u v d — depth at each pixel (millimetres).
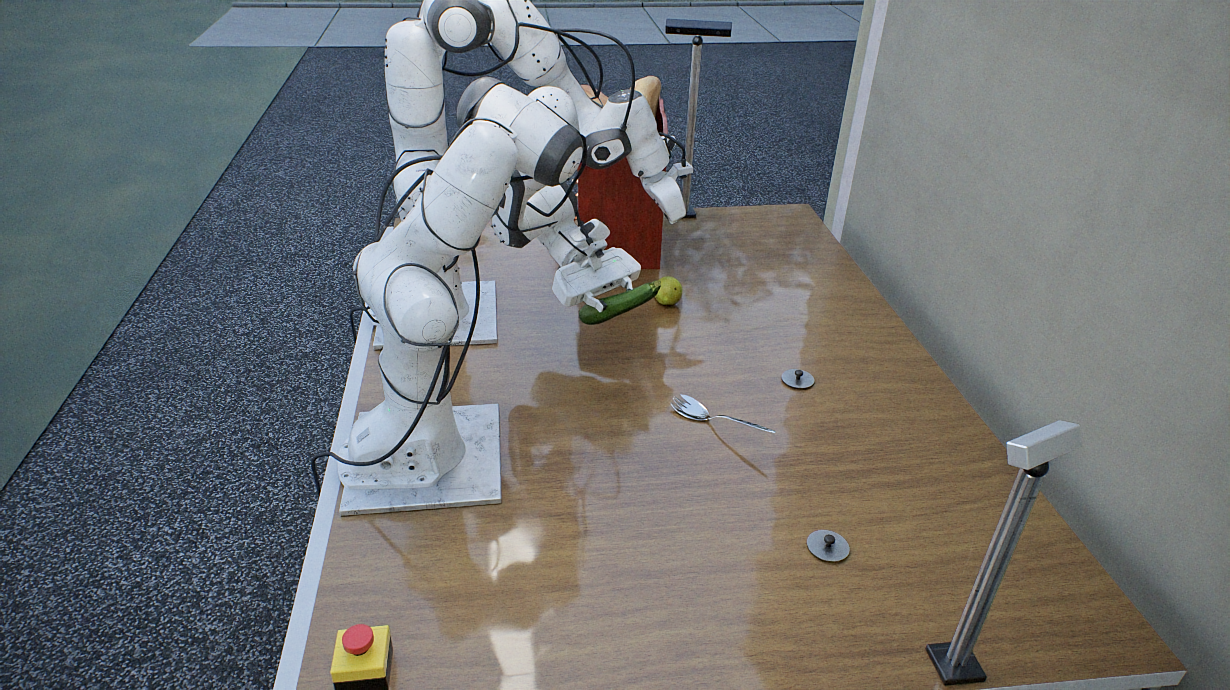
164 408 2847
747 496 1443
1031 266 1608
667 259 2184
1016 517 993
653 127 1747
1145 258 1326
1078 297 1482
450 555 1318
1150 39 1296
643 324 1910
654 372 1750
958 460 1534
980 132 1754
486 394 1674
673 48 7104
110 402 2869
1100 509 1459
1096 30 1408
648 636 1198
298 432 2753
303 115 5436
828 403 1672
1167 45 1265
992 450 1560
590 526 1376
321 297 3491
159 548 2325
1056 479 1571
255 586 2219
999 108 1684
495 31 1561
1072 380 1510
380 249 1298
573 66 6572
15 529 2379
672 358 1796
